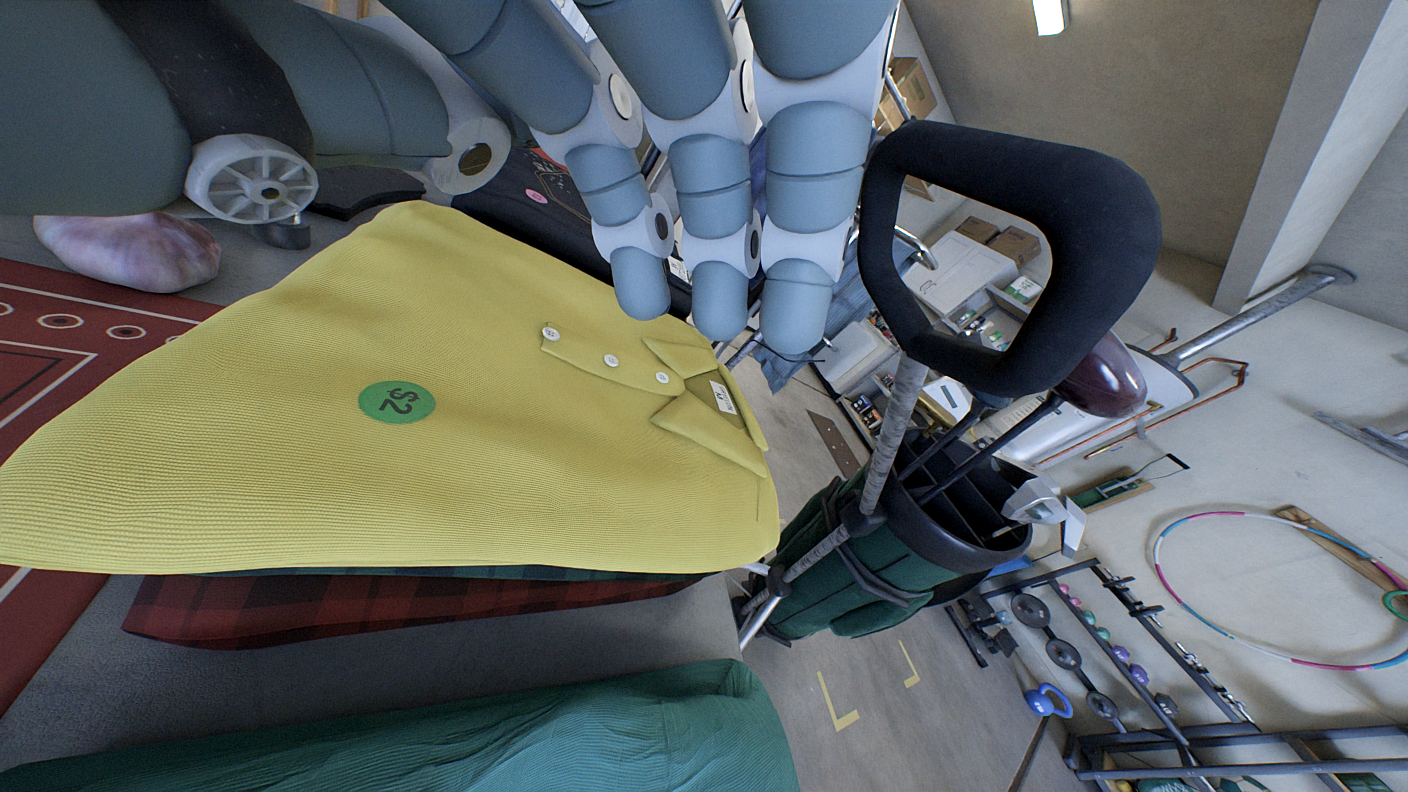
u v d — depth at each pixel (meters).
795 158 0.076
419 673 0.150
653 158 1.065
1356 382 1.646
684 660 0.228
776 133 0.076
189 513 0.076
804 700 1.042
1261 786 1.424
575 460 0.153
